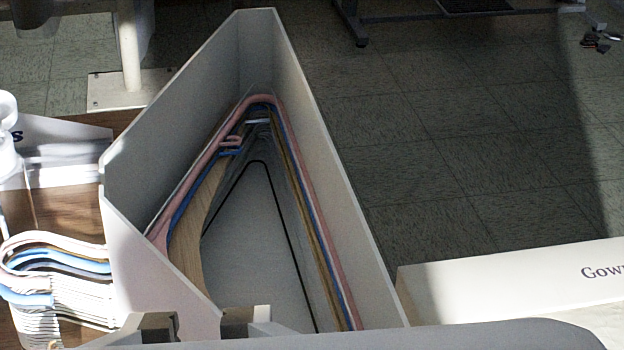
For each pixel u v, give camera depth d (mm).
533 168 2388
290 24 3181
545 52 3036
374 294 470
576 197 2272
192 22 3181
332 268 555
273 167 783
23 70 2831
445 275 799
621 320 755
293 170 673
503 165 2397
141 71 2818
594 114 2661
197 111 685
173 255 579
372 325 482
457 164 2395
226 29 715
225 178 712
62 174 753
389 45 3045
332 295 551
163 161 633
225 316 230
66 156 744
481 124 2587
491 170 2374
